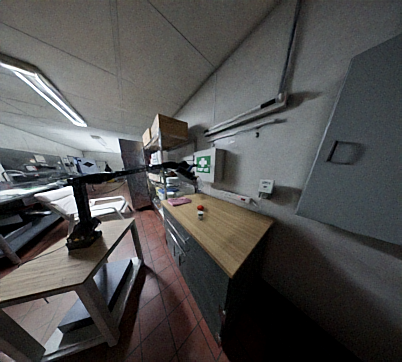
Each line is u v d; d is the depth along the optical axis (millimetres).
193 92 1000
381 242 355
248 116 601
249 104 622
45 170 2455
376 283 377
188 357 488
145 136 1505
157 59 693
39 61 711
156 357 488
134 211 2058
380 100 270
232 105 712
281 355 494
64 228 1487
